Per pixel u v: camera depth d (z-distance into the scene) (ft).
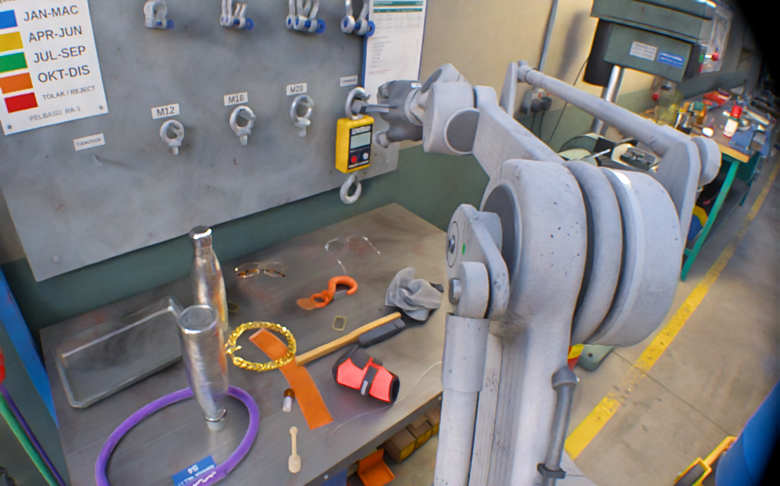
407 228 4.609
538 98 5.654
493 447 0.818
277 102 3.476
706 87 11.256
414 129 2.374
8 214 2.768
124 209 3.155
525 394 0.704
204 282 2.975
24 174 2.634
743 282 8.696
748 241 10.203
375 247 4.301
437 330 3.374
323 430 2.649
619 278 0.666
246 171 3.615
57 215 2.883
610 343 0.748
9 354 3.216
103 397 2.757
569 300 0.673
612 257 0.640
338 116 3.902
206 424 2.600
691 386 6.384
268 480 2.383
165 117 3.013
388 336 3.291
